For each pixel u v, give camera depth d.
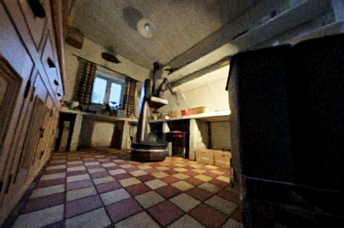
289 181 0.493
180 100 3.020
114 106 3.453
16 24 0.282
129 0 2.027
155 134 2.842
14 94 0.336
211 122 2.261
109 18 2.365
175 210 0.587
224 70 1.942
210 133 2.241
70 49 2.652
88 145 2.738
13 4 0.257
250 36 1.733
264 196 0.511
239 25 2.141
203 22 2.340
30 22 0.346
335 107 0.470
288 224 0.533
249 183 0.542
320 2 1.271
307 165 0.522
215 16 2.212
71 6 1.641
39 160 0.900
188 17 2.259
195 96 2.664
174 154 2.209
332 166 0.451
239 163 0.612
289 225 0.527
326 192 0.452
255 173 0.536
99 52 3.068
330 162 0.455
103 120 3.001
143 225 0.479
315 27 1.373
